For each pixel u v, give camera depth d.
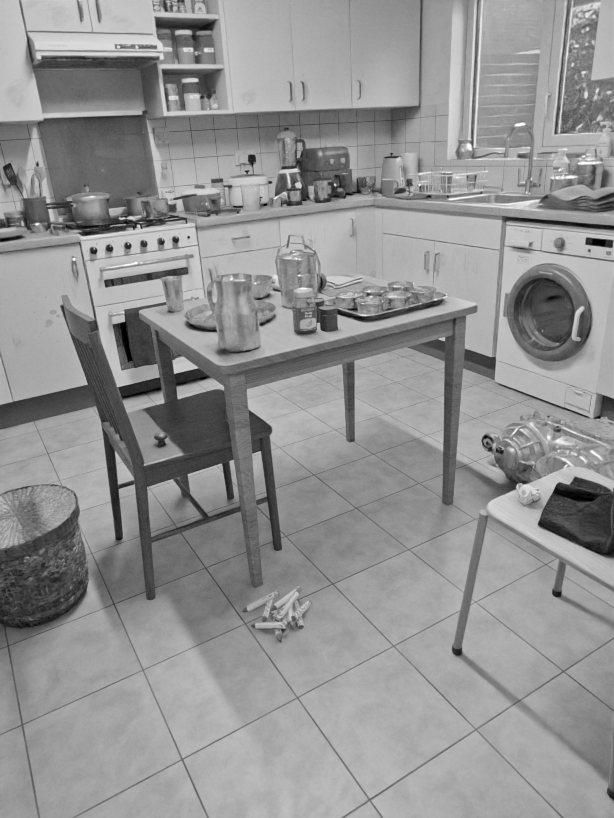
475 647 1.602
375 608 1.756
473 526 2.091
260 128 3.789
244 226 3.331
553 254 2.722
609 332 2.564
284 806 1.249
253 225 3.356
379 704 1.459
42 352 3.008
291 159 3.688
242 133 3.742
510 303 2.945
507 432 2.261
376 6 3.578
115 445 1.838
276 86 3.431
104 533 2.185
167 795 1.284
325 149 3.717
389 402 3.105
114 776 1.331
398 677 1.528
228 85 3.315
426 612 1.730
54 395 3.165
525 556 1.929
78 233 3.137
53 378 3.076
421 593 1.802
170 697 1.514
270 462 1.895
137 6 2.958
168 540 2.122
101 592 1.892
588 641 1.598
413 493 2.306
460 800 1.238
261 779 1.304
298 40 3.410
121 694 1.531
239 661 1.606
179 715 1.464
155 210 3.140
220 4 3.163
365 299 1.892
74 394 3.216
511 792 1.247
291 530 2.133
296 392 3.303
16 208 3.256
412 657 1.584
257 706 1.474
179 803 1.267
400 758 1.329
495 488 2.304
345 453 2.631
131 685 1.555
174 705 1.491
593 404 2.741
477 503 2.219
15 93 2.822
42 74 3.121
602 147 3.027
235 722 1.437
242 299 1.565
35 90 2.858
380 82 3.751
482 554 1.951
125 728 1.440
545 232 2.724
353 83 3.662
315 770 1.316
